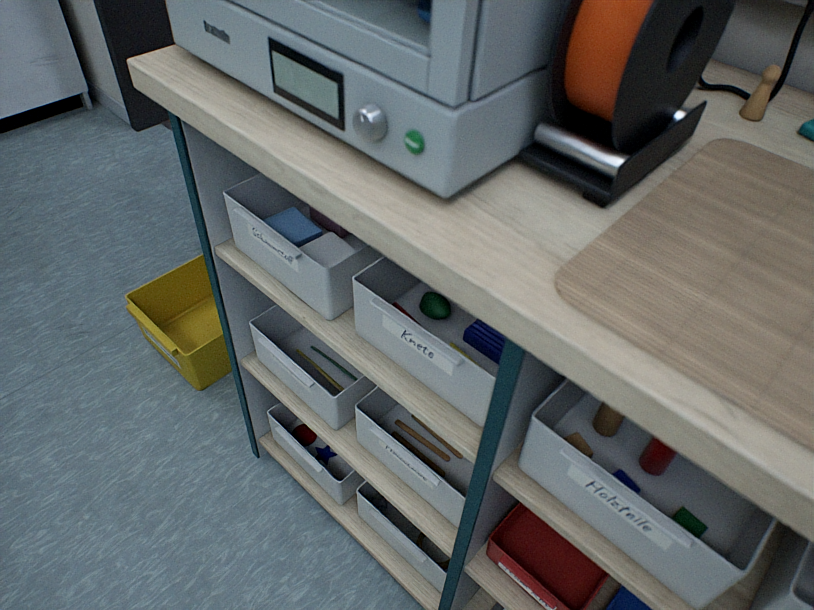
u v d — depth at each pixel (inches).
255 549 47.65
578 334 17.20
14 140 86.37
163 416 55.71
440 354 26.35
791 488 14.28
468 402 27.78
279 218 35.71
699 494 26.33
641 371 16.36
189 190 33.51
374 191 21.55
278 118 24.78
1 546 46.84
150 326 55.47
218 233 36.06
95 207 76.64
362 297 29.41
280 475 52.17
